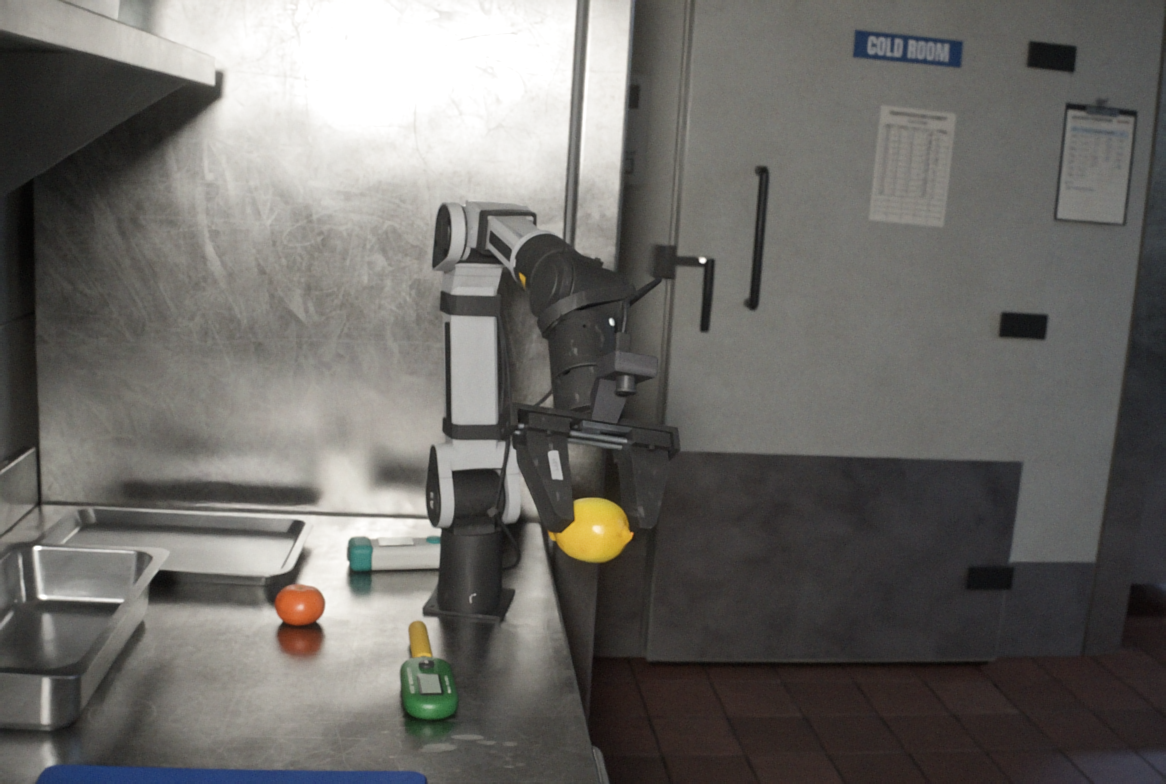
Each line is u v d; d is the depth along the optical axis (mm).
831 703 3139
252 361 1572
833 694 3196
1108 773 2797
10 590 1186
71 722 975
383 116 1529
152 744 965
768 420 3192
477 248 1188
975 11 3036
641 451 962
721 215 3072
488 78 1533
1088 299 3309
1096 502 3434
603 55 1543
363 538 1428
